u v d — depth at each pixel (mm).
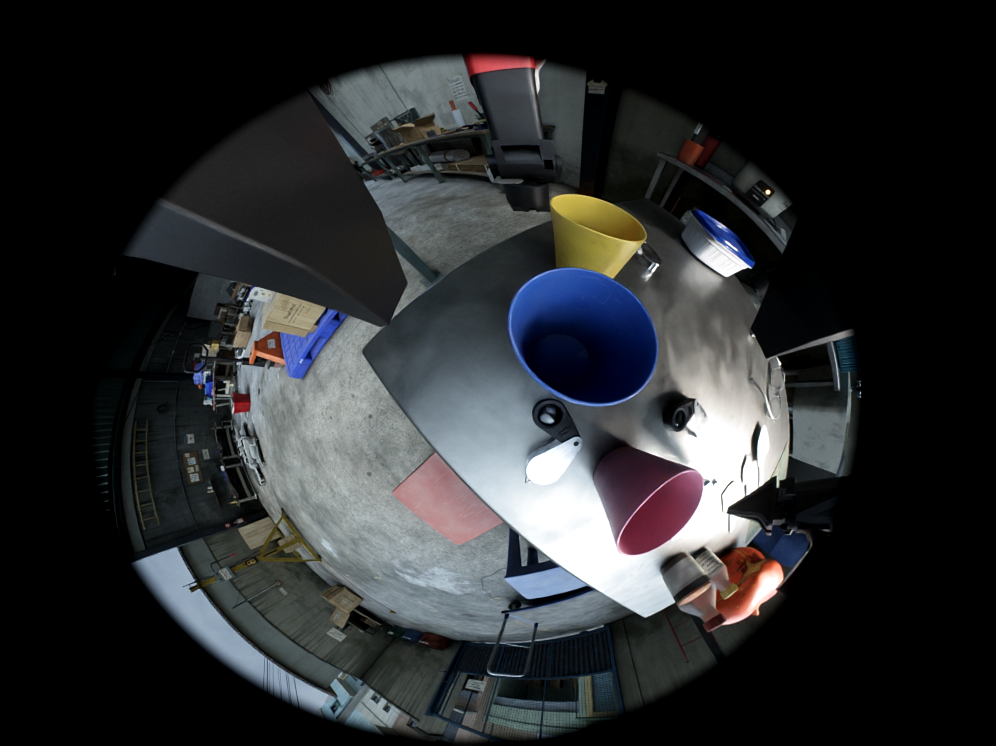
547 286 90
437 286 198
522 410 180
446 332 196
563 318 134
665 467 76
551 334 168
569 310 120
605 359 129
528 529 179
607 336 116
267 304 650
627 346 95
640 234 61
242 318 1694
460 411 194
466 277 190
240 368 2169
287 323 793
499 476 186
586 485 165
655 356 66
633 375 83
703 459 119
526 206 153
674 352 136
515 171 75
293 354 1129
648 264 131
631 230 68
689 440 130
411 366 205
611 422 160
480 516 487
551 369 170
